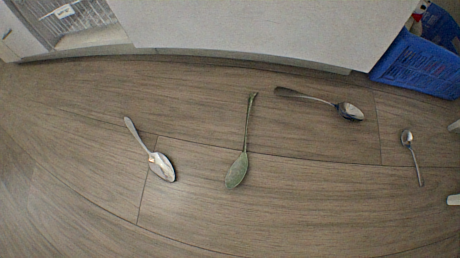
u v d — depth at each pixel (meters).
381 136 0.334
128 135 0.341
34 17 0.251
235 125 0.350
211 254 0.249
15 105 0.392
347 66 0.300
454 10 0.403
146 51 0.429
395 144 0.324
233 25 0.265
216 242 0.258
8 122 0.354
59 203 0.259
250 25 0.260
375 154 0.318
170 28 0.281
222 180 0.306
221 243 0.258
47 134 0.337
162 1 0.228
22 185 0.257
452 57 0.233
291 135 0.340
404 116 0.353
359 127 0.344
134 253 0.238
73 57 0.471
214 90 0.384
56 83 0.421
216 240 0.260
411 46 0.258
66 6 0.237
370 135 0.336
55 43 0.366
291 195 0.293
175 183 0.302
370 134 0.337
